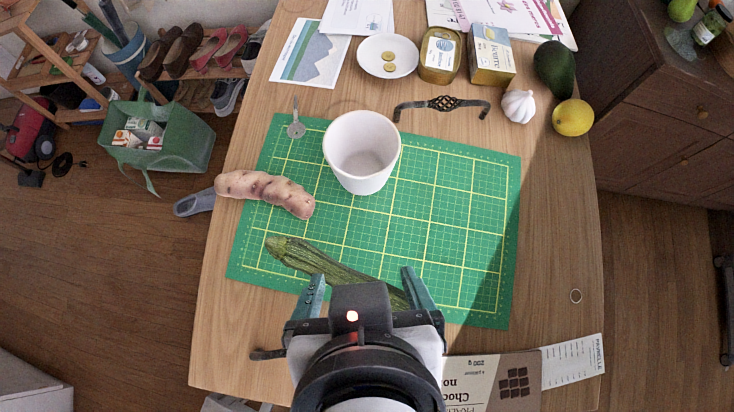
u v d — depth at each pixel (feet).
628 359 3.712
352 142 1.262
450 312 1.202
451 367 1.121
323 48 1.531
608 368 3.683
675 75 1.695
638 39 1.924
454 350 1.170
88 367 3.440
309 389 0.381
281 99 1.445
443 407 0.399
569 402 1.109
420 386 0.408
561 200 1.349
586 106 1.293
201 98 3.930
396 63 1.499
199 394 3.484
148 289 3.816
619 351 3.747
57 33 3.111
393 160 1.053
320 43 1.541
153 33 3.654
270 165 1.344
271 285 1.210
